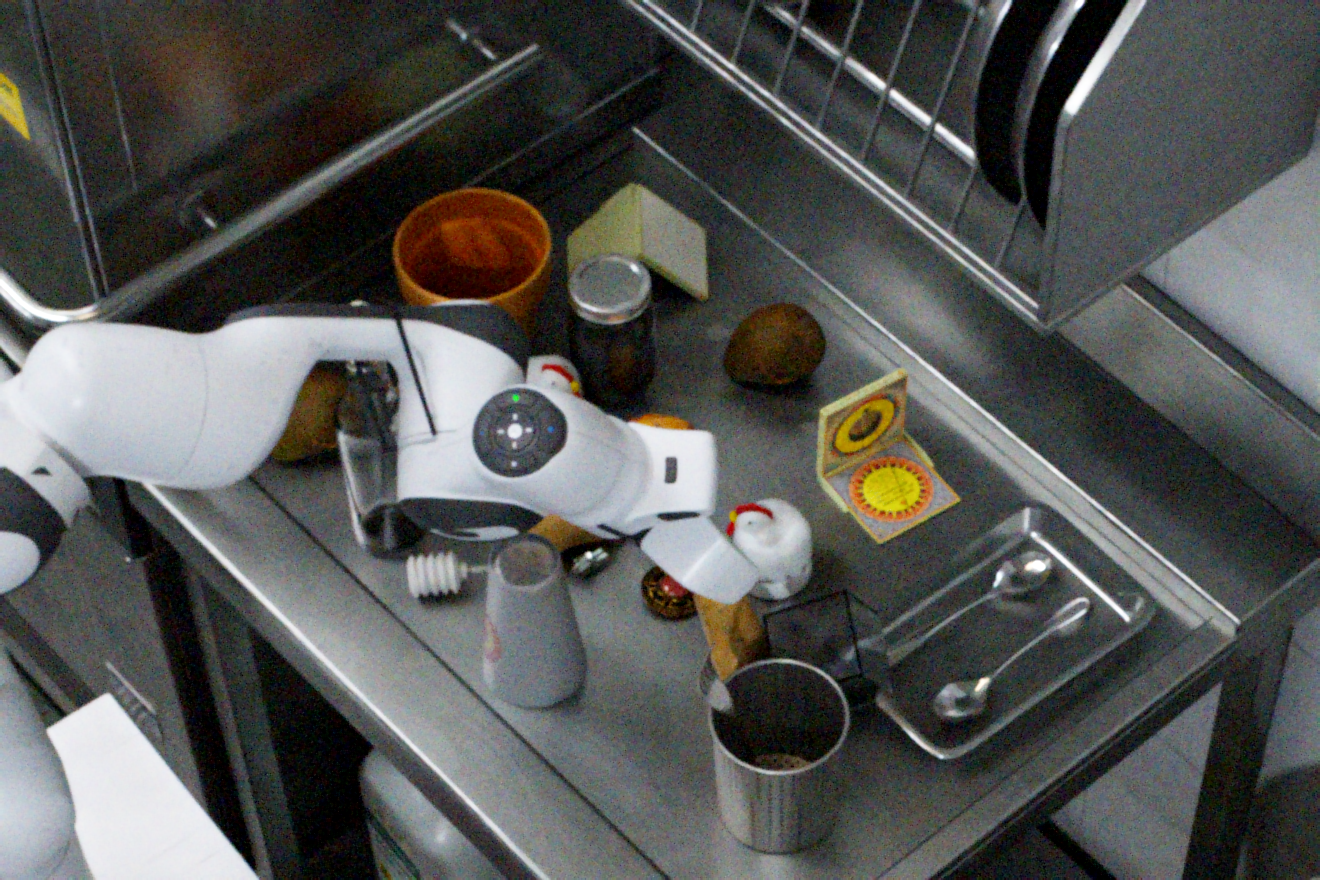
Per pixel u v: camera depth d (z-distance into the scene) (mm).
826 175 2962
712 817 2607
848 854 2594
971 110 2217
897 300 2881
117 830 2767
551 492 2302
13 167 2600
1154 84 2209
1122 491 2773
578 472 2299
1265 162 2420
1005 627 2724
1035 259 2377
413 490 2342
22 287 2587
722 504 2782
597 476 2320
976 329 2866
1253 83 2317
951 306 2880
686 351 2876
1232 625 2710
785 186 2952
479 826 2591
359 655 2660
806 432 2831
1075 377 2841
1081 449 2796
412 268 2795
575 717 2653
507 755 2613
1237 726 2951
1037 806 2637
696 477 2390
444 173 2878
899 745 2654
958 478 2810
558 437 2276
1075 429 2808
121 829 2768
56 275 2683
